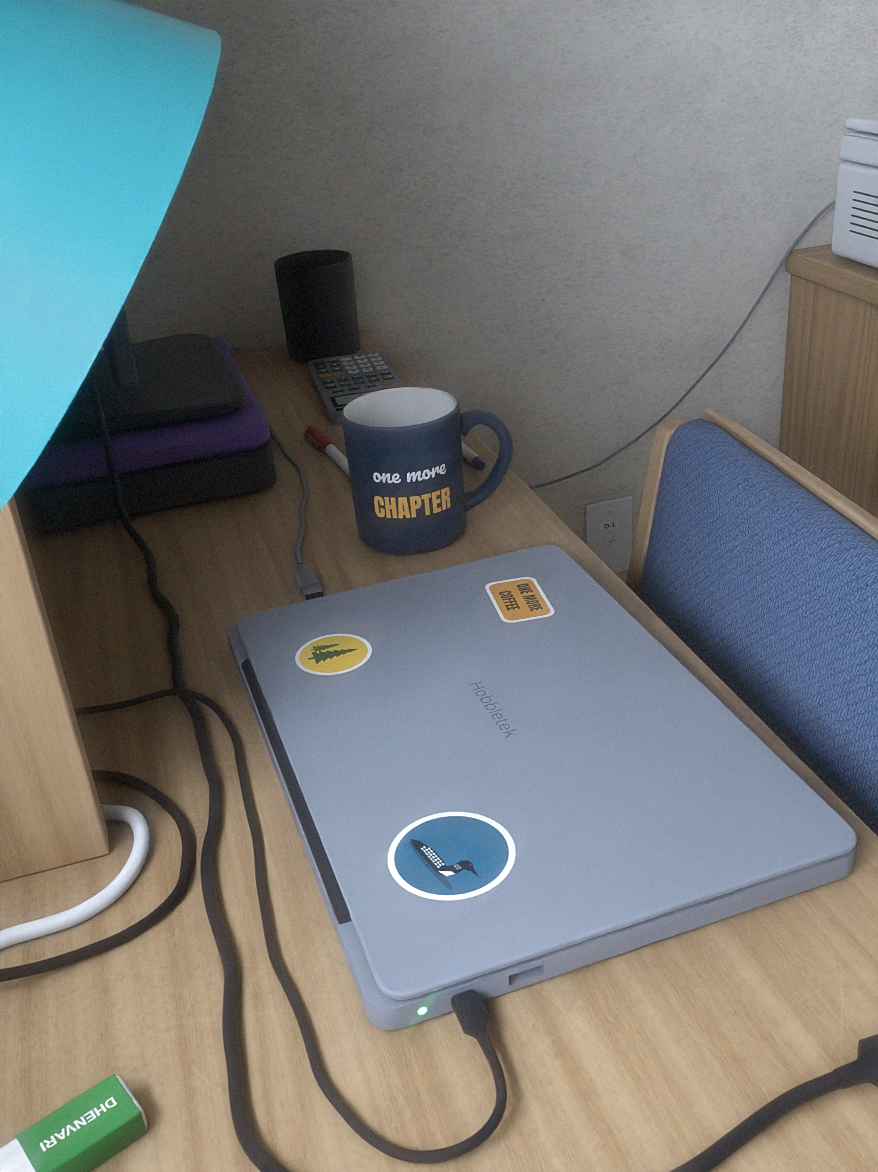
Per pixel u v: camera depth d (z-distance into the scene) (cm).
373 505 78.4
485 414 79.0
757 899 48.2
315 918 50.1
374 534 79.7
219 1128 41.3
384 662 64.4
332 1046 44.0
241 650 67.8
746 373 154.1
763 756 54.5
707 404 154.4
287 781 56.0
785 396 156.2
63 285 21.7
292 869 52.9
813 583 66.8
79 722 64.9
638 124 134.4
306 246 129.1
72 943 49.9
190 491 89.2
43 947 49.8
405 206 130.5
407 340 137.7
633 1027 43.7
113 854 54.8
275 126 122.5
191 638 72.2
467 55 125.2
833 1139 39.1
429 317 137.2
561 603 68.6
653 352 148.4
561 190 135.1
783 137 140.6
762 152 140.6
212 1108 42.0
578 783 53.8
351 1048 43.9
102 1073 43.8
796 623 67.8
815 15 134.9
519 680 61.7
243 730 62.9
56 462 85.3
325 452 97.3
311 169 125.6
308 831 52.5
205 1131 41.2
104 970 48.4
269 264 128.8
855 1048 42.2
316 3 118.4
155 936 49.9
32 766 51.3
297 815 54.2
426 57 124.0
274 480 91.7
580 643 64.5
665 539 84.0
